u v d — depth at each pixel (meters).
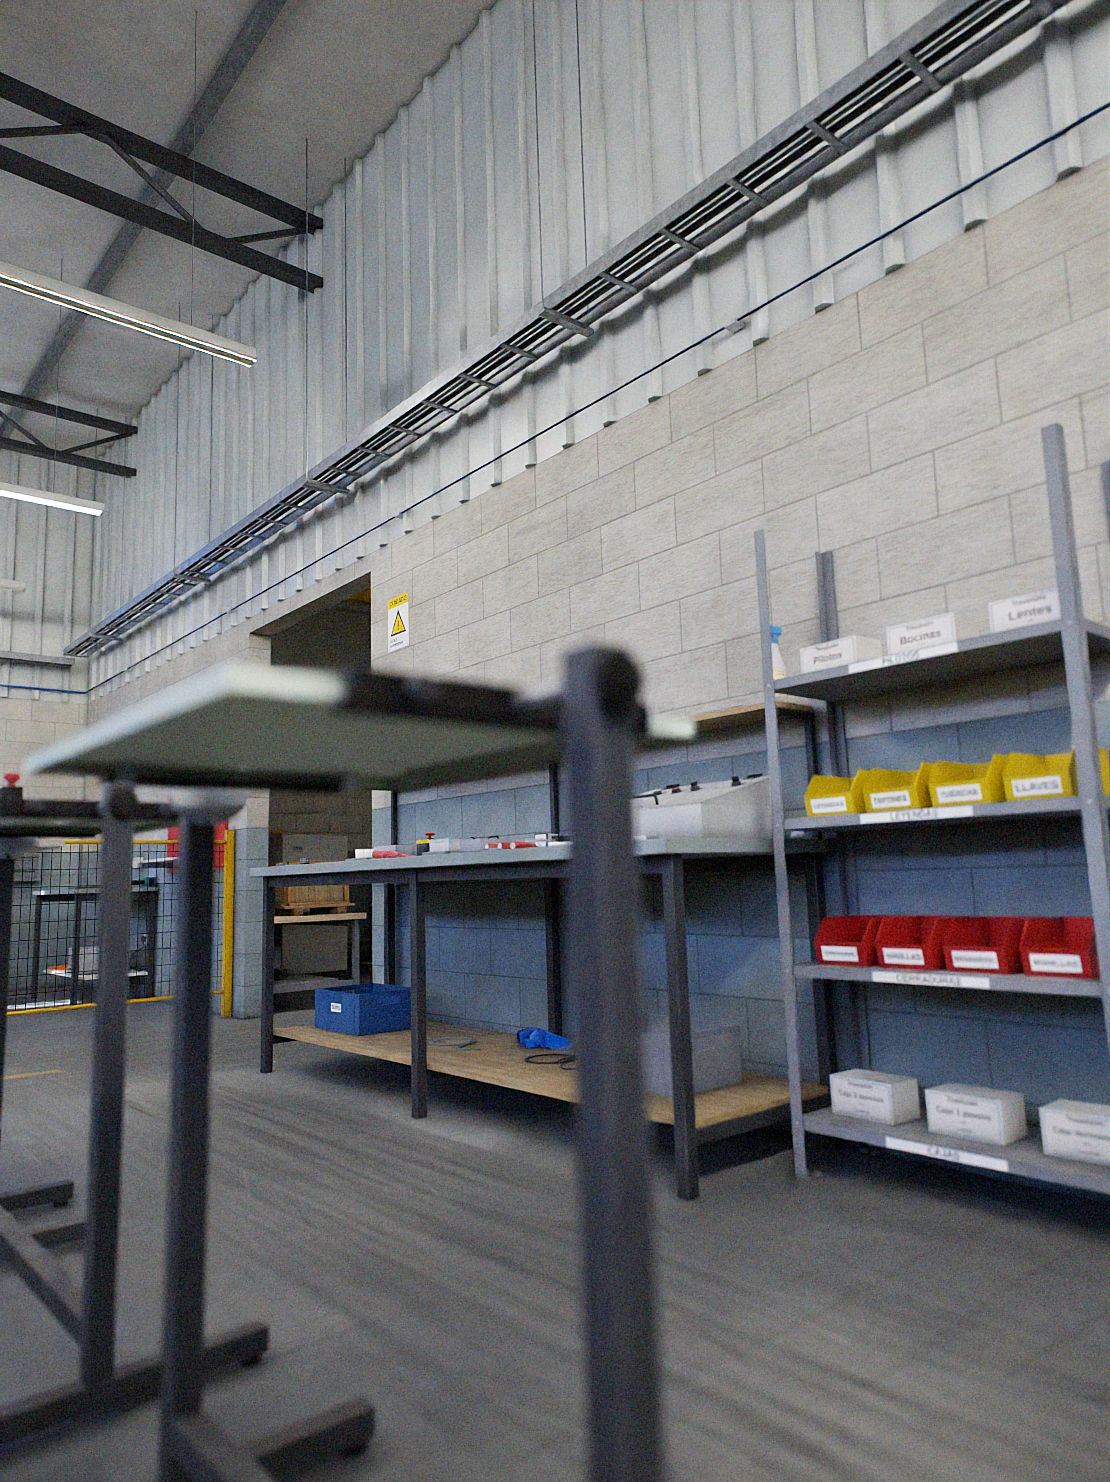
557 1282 1.993
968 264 2.821
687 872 3.386
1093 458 2.521
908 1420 1.465
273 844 8.369
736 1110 2.635
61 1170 2.935
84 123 5.258
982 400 2.758
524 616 4.287
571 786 0.761
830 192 3.205
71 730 9.255
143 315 4.376
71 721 9.265
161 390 8.233
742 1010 3.241
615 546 3.871
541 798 4.111
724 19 3.623
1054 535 2.242
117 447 9.154
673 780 3.547
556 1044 3.695
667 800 2.931
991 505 2.716
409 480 5.087
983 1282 1.940
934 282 2.898
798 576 3.191
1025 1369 1.605
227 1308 1.925
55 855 9.028
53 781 9.098
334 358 5.810
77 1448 1.464
